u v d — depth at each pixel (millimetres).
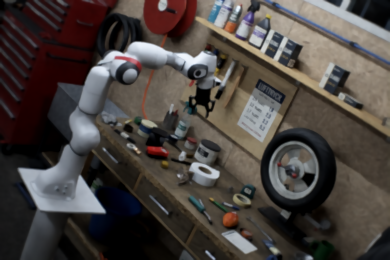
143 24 3652
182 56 2517
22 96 3708
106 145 2869
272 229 2568
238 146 3016
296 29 2798
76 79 3920
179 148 3023
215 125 3123
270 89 2871
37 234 2415
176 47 3413
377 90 2461
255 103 2934
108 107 3751
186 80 3331
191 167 2741
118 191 3169
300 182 2465
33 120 3849
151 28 3315
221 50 3129
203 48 3229
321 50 2686
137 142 2867
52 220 2385
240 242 2300
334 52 2633
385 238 1022
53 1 3774
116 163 2736
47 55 3643
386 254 853
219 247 2245
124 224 2973
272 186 2536
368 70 2499
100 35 3702
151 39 3583
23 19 3888
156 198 2575
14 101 3788
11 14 3932
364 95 2506
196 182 2710
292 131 2473
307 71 2737
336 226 2560
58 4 3722
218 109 3116
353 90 2549
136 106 3641
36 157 3777
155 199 2579
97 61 3987
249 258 2200
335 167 2354
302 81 2554
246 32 2897
